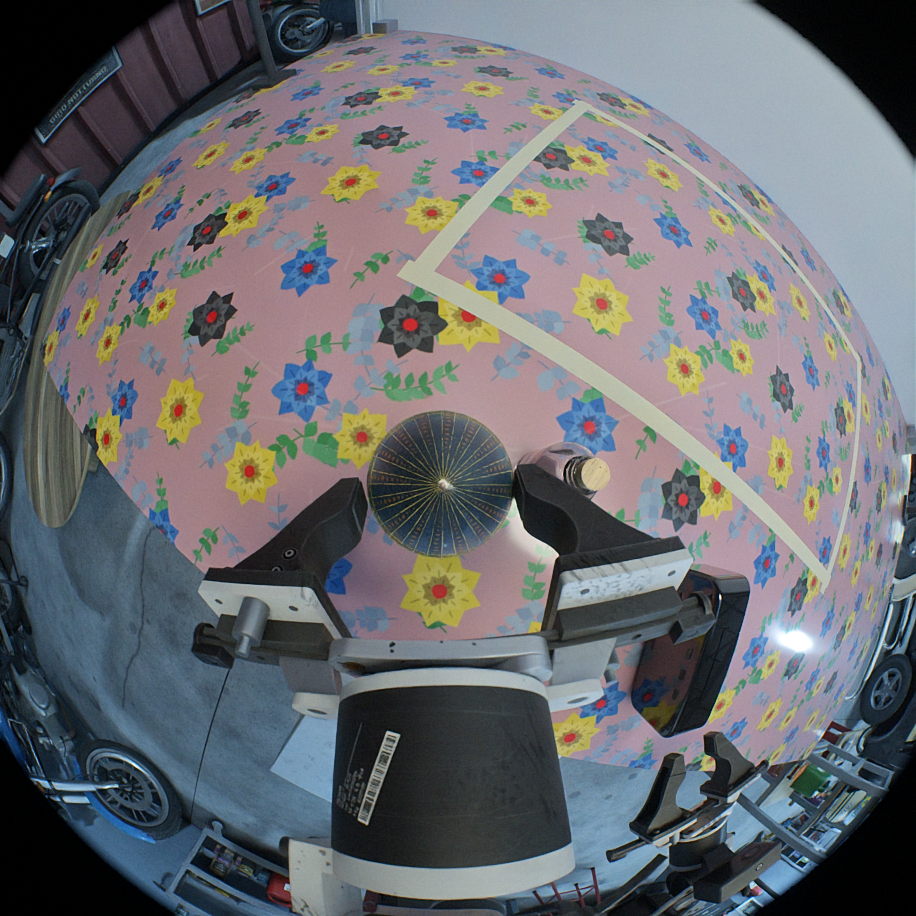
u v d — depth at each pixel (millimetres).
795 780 497
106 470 875
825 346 316
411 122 282
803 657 280
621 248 287
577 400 271
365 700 64
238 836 748
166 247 250
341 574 248
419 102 287
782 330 304
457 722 57
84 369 232
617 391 274
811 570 286
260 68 1066
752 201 326
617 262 285
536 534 147
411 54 300
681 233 298
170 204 253
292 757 448
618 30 190
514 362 269
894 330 268
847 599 296
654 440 274
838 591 293
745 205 322
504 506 153
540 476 150
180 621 871
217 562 239
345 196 269
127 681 802
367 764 50
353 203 269
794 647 279
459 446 137
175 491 239
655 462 273
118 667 803
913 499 1211
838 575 294
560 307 276
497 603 255
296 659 89
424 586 252
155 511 235
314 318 259
